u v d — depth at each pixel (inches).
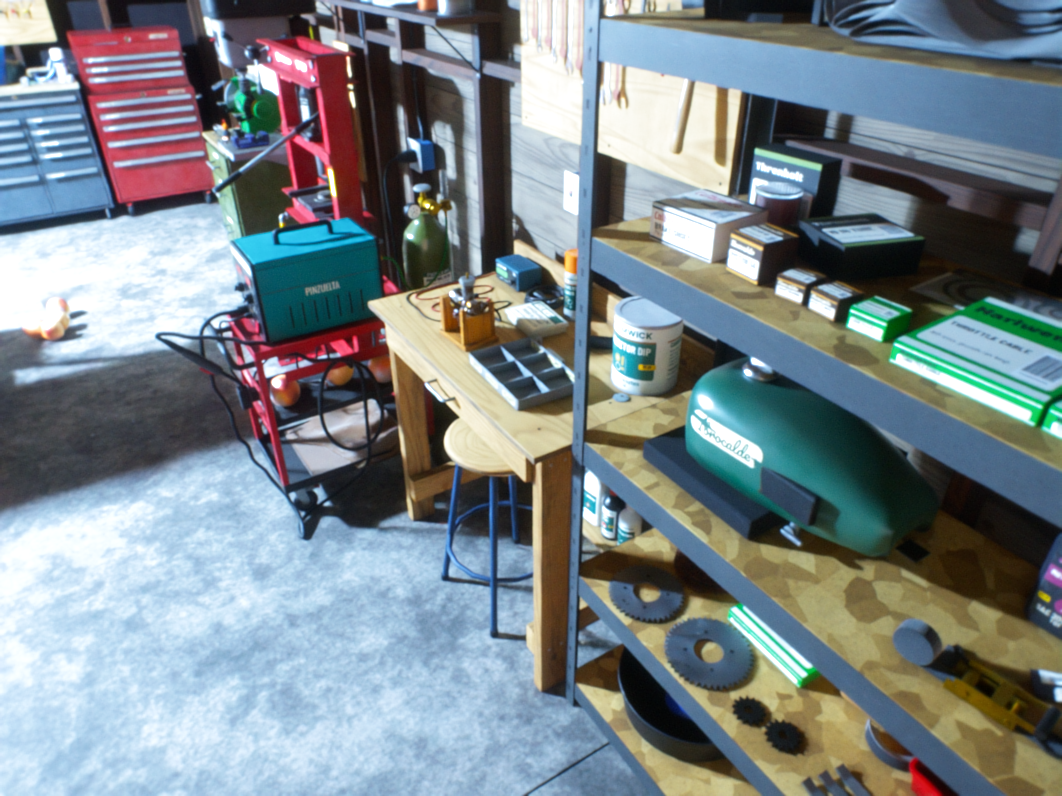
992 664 44.55
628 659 80.18
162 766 76.71
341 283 97.84
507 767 76.48
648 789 72.59
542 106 85.33
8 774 76.05
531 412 70.55
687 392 70.48
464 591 96.67
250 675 85.97
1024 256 50.39
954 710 41.96
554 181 95.25
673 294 48.45
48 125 200.38
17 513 109.83
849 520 48.15
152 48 206.43
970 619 47.42
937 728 41.02
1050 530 54.23
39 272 186.15
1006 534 57.19
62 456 121.58
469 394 73.29
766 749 56.92
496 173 104.64
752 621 65.80
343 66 107.19
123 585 97.77
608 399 72.43
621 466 60.92
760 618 50.44
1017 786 38.26
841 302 41.98
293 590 96.93
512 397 70.79
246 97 152.74
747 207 51.54
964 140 51.52
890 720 43.06
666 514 56.38
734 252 47.78
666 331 69.42
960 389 35.97
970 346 37.35
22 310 167.79
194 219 219.23
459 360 79.01
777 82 37.17
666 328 69.27
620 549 75.16
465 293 79.74
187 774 75.98
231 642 89.94
